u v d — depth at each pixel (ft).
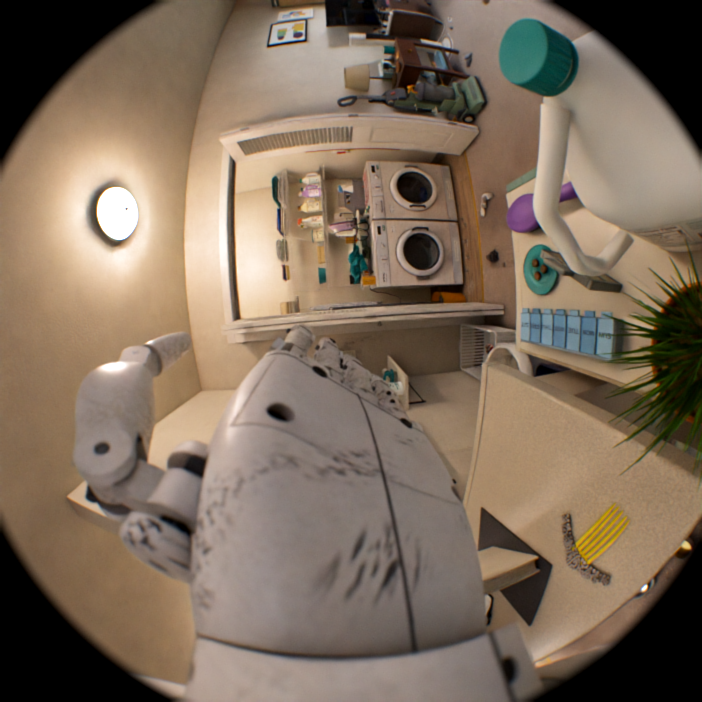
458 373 6.208
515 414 1.065
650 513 0.251
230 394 5.799
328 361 0.392
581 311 0.879
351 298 9.294
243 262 8.793
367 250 7.470
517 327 1.436
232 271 5.779
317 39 4.101
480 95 3.442
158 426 3.922
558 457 0.734
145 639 1.158
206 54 3.490
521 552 0.811
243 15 3.284
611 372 0.710
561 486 0.684
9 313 0.984
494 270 5.357
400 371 4.679
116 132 2.080
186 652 1.680
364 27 3.992
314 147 5.173
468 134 4.433
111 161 2.277
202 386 6.102
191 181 5.026
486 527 1.203
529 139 2.922
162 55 1.963
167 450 3.140
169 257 4.761
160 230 4.282
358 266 7.073
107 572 1.472
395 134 4.763
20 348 1.182
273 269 8.924
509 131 3.335
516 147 3.357
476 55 2.861
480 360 6.053
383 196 6.422
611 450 0.476
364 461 0.164
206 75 4.086
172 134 3.784
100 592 1.100
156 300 4.365
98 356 2.695
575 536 0.527
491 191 4.714
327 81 4.625
